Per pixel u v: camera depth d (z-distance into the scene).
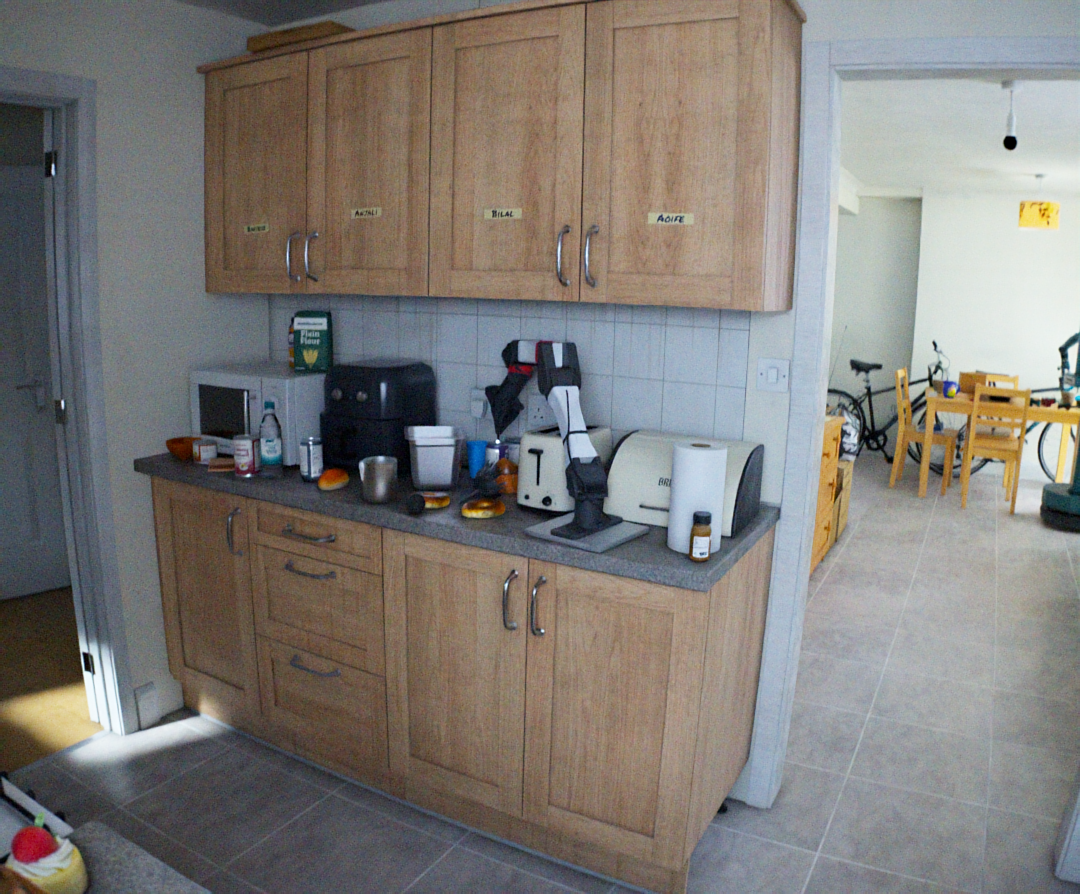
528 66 2.021
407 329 2.713
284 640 2.409
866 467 6.966
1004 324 6.567
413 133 2.211
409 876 2.055
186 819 2.224
